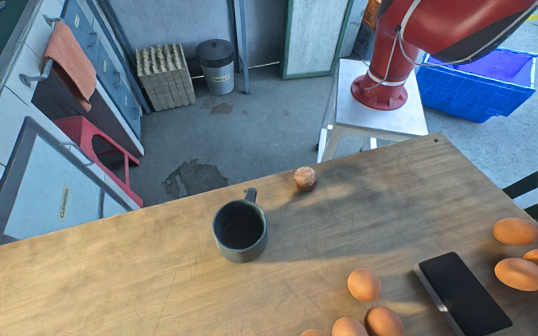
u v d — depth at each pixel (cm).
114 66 135.6
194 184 139.5
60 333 34.0
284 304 35.6
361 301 35.8
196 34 171.2
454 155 51.3
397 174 48.6
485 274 38.0
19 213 53.3
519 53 159.1
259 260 39.2
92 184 83.2
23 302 36.2
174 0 151.6
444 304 33.9
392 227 42.3
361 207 44.5
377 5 190.3
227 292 36.5
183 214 43.8
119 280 37.6
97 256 39.6
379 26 70.1
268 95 184.3
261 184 47.4
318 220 43.1
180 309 35.3
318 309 35.2
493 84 144.0
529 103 177.0
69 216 67.9
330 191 46.4
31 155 60.4
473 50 52.8
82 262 39.1
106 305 35.7
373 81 84.0
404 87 92.3
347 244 40.6
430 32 56.0
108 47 137.5
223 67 164.7
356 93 90.0
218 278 37.6
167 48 162.5
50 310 35.5
